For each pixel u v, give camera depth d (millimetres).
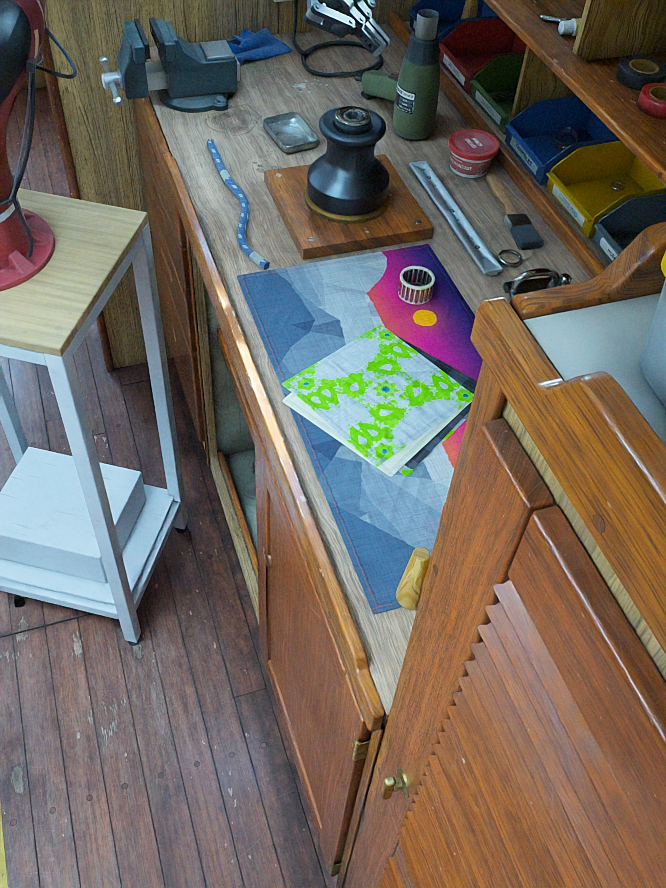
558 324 433
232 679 1809
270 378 1162
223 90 1605
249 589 1809
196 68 1557
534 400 401
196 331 1700
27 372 2343
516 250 1376
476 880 666
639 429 342
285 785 1675
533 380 403
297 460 1074
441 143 1569
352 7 1059
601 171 1502
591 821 440
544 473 445
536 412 402
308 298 1269
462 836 667
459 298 1289
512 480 447
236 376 1638
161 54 1504
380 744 941
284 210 1373
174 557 1992
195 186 1439
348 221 1356
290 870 1577
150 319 1514
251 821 1628
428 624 632
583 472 373
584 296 442
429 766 722
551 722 468
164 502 1909
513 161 1493
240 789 1665
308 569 1052
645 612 349
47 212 1357
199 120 1574
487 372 470
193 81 1573
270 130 1539
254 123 1578
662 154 1057
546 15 1298
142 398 2305
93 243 1313
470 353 1213
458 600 560
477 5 1745
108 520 1495
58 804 1629
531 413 406
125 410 2274
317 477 1058
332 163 1326
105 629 1866
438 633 614
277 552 1274
